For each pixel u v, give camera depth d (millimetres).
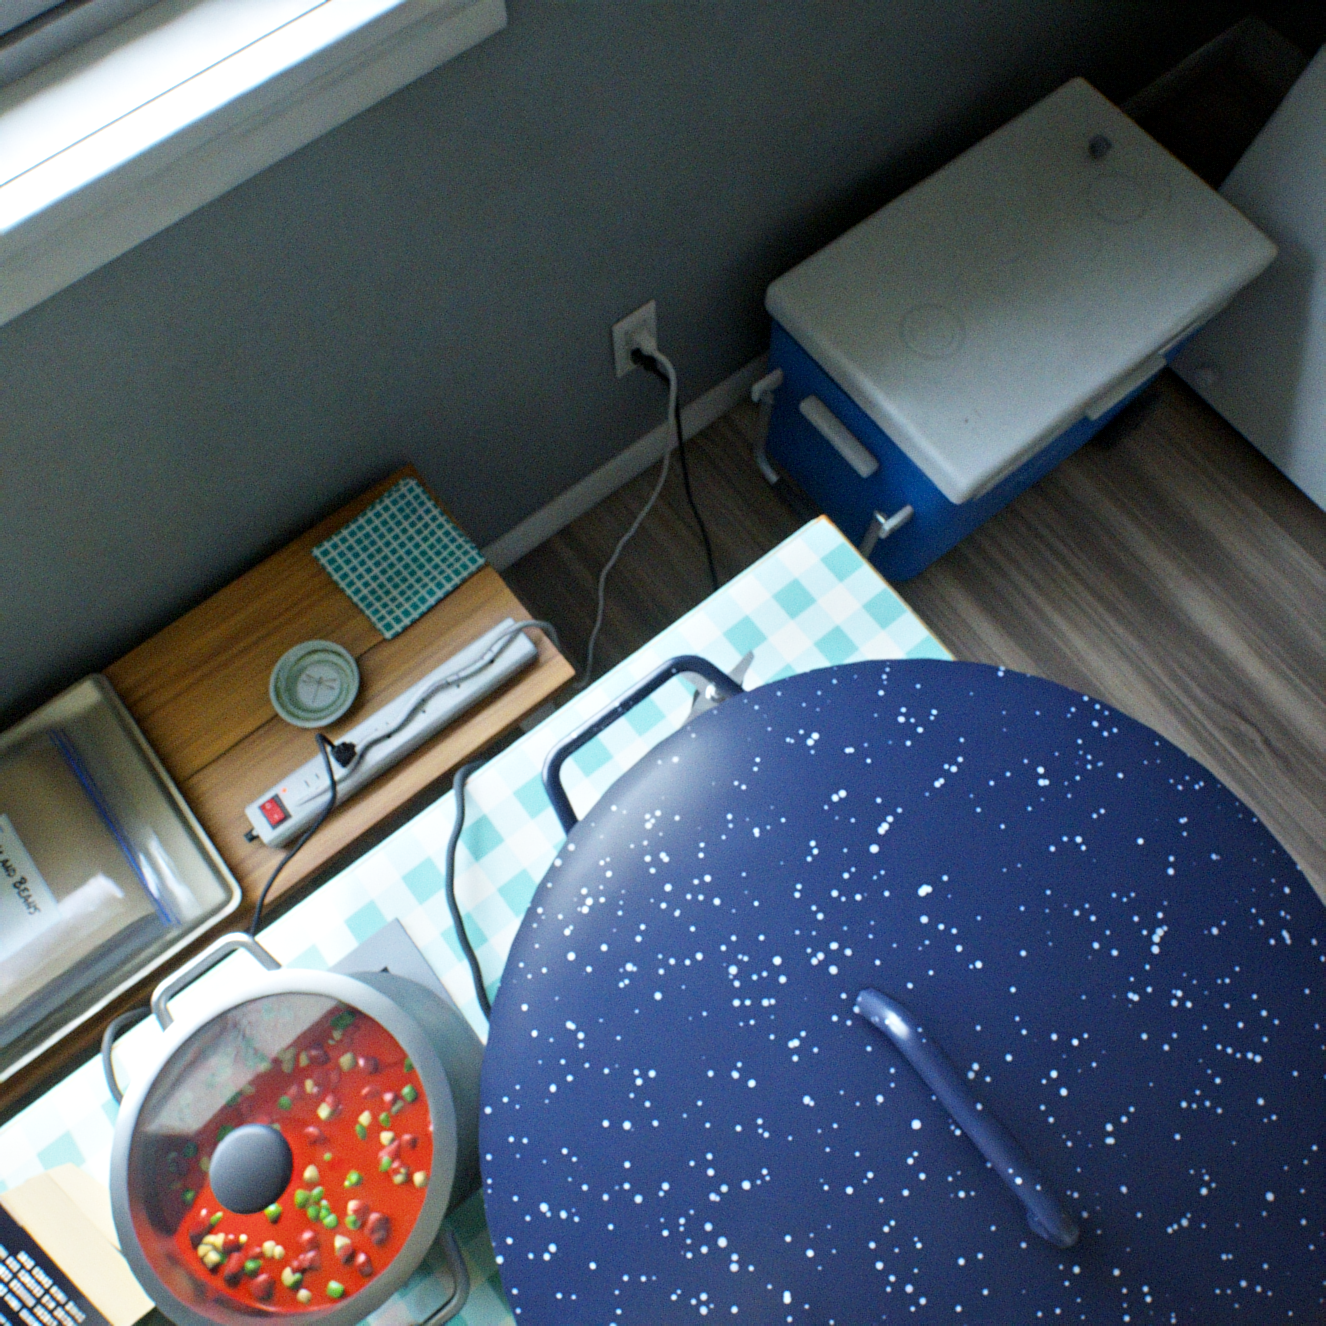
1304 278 1310
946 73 1237
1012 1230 320
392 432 1084
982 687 389
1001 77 1340
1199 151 1771
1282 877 367
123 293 723
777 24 956
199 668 1030
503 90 803
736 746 380
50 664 1014
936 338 1186
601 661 1501
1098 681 1482
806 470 1483
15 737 992
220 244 744
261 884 964
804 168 1200
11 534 838
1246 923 352
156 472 894
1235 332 1454
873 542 1341
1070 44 1395
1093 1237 320
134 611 1036
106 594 984
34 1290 522
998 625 1510
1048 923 350
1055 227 1232
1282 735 1454
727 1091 335
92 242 662
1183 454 1592
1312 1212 325
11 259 630
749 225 1224
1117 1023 339
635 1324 318
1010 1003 340
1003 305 1198
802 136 1141
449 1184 499
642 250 1116
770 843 362
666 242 1135
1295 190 1245
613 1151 332
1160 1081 334
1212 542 1546
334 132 731
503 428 1230
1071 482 1580
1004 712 382
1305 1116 333
